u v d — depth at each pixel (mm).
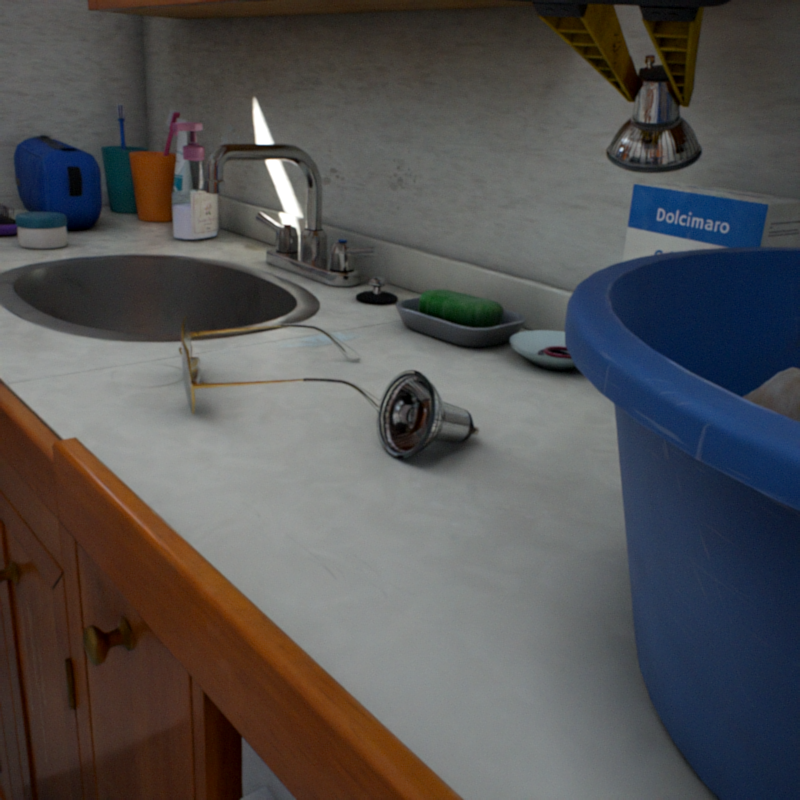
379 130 1041
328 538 469
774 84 662
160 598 437
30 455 586
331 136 1119
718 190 656
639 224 676
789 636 242
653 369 252
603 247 814
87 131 1482
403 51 983
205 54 1337
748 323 464
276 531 473
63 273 1071
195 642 410
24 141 1357
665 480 280
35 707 905
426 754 322
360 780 309
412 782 290
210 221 1270
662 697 329
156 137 1525
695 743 306
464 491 532
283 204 1238
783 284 468
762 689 259
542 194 861
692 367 445
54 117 1442
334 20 1072
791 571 233
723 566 259
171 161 1375
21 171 1322
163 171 1370
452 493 528
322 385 701
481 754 323
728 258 451
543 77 834
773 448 206
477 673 368
